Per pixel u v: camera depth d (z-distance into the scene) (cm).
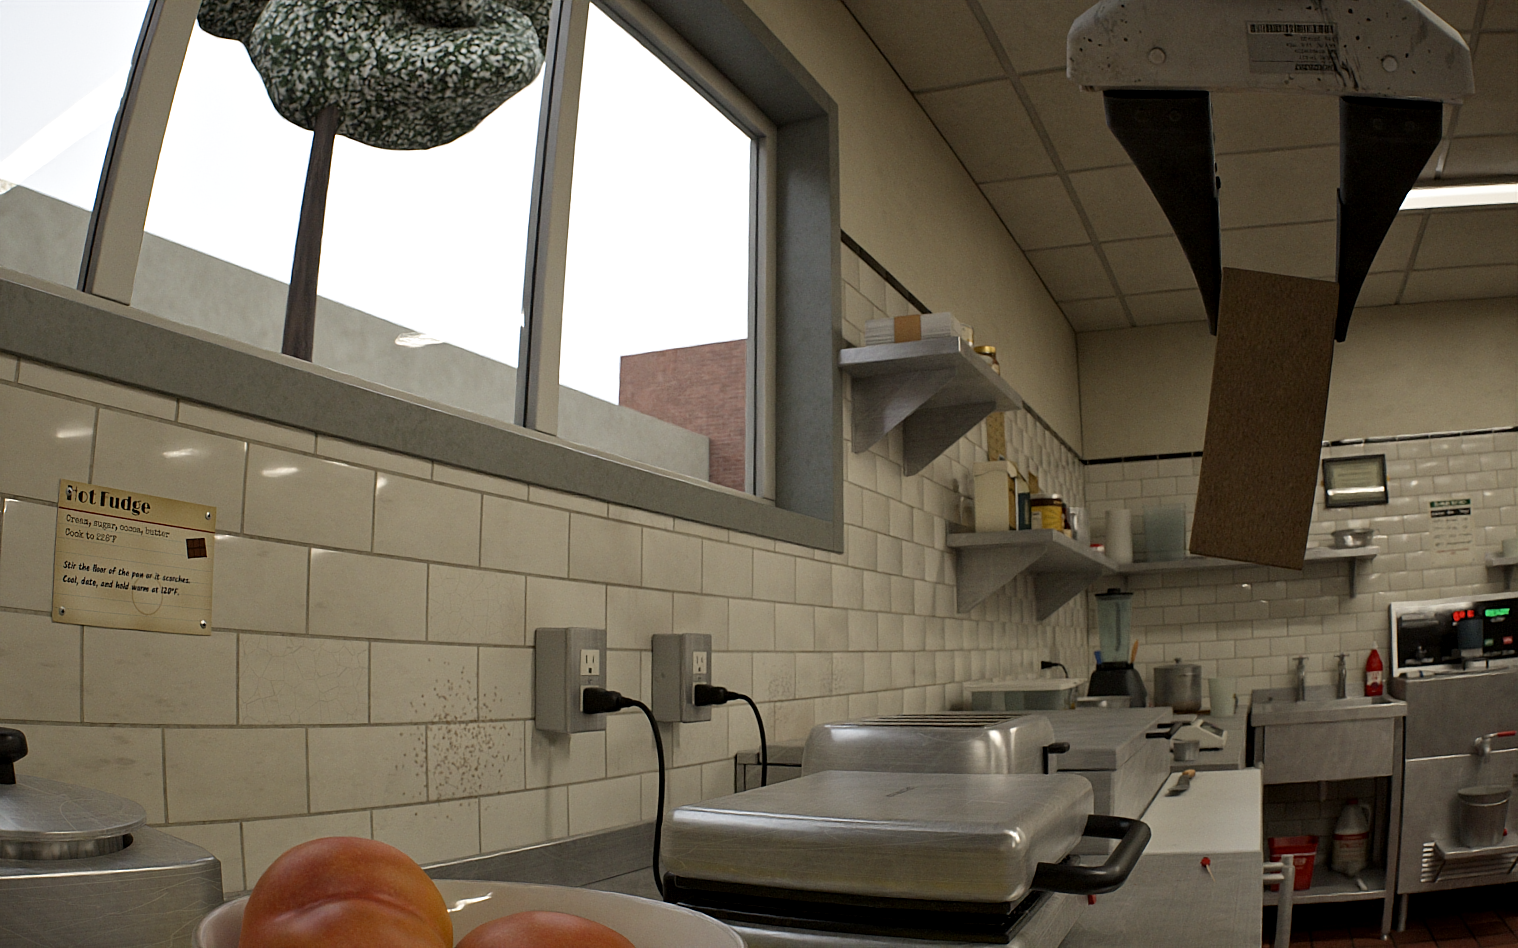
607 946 34.1
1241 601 416.8
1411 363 398.4
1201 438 434.9
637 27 163.7
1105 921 93.7
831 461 192.4
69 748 60.8
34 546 60.2
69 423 63.8
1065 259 376.2
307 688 83.5
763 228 200.8
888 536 218.3
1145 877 111.5
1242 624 415.1
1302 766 340.9
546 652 112.3
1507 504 371.0
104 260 76.4
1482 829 295.6
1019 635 321.2
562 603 118.6
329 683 86.0
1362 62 29.2
